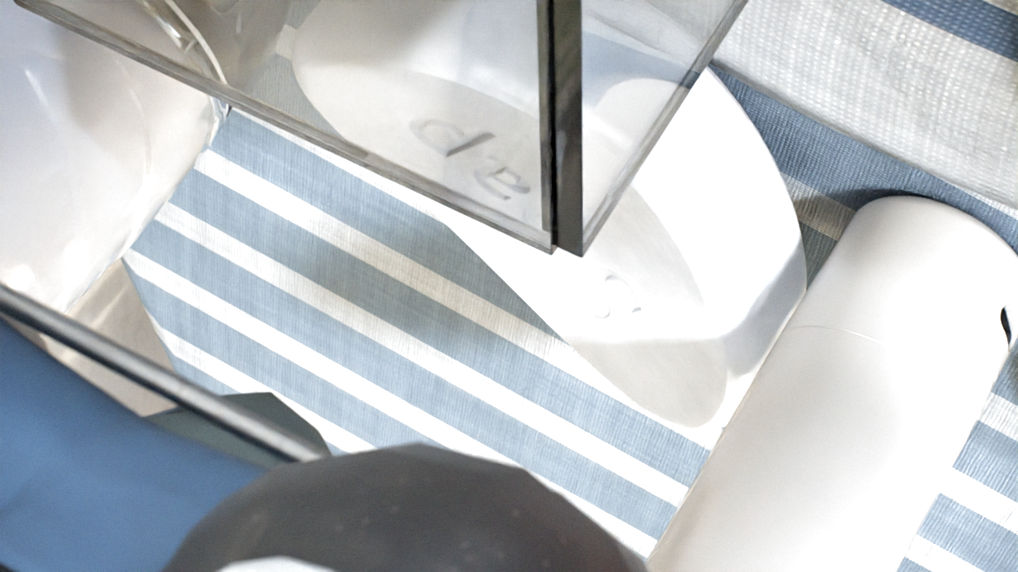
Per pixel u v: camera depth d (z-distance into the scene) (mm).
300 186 512
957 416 395
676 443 517
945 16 371
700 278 404
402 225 504
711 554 376
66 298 404
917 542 499
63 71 391
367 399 575
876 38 383
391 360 553
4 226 387
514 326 513
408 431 577
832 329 395
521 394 535
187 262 567
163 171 409
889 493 384
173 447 179
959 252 400
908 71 385
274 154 508
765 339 416
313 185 509
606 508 557
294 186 514
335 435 599
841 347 392
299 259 538
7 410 180
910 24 376
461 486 166
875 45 384
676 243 401
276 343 576
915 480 388
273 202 524
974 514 479
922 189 408
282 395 597
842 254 407
